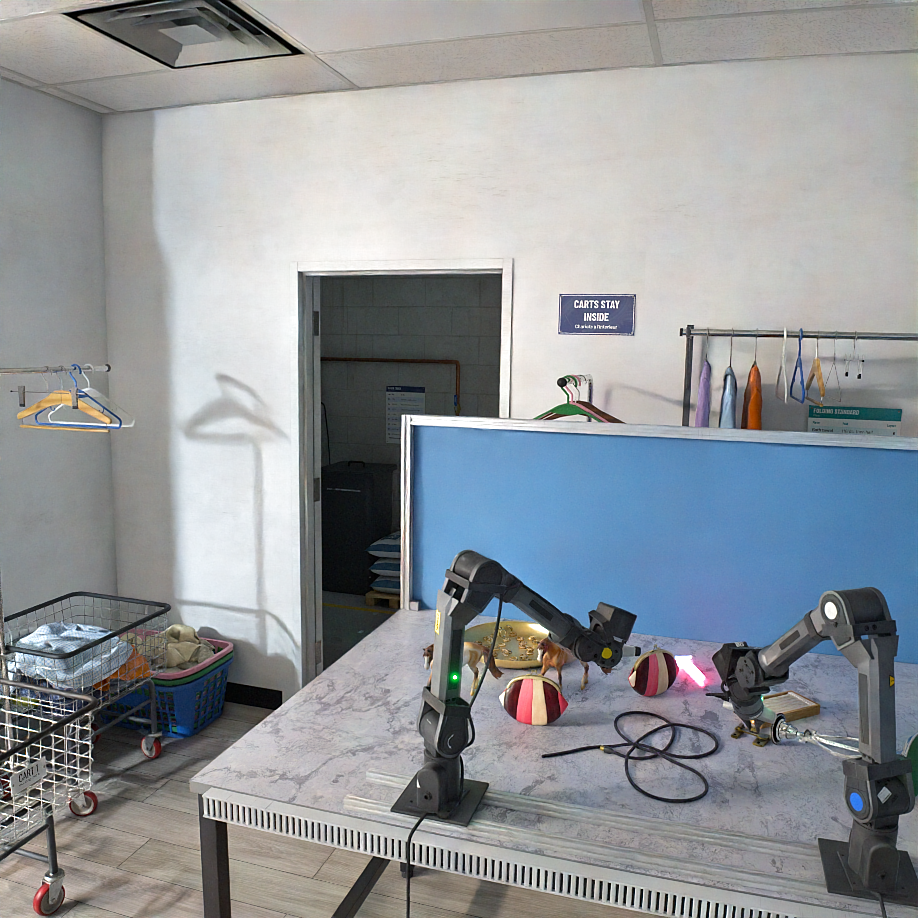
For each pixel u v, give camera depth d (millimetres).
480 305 5535
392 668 2033
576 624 1467
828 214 2842
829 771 1550
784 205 2882
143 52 2868
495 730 1711
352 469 5553
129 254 3726
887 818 1168
